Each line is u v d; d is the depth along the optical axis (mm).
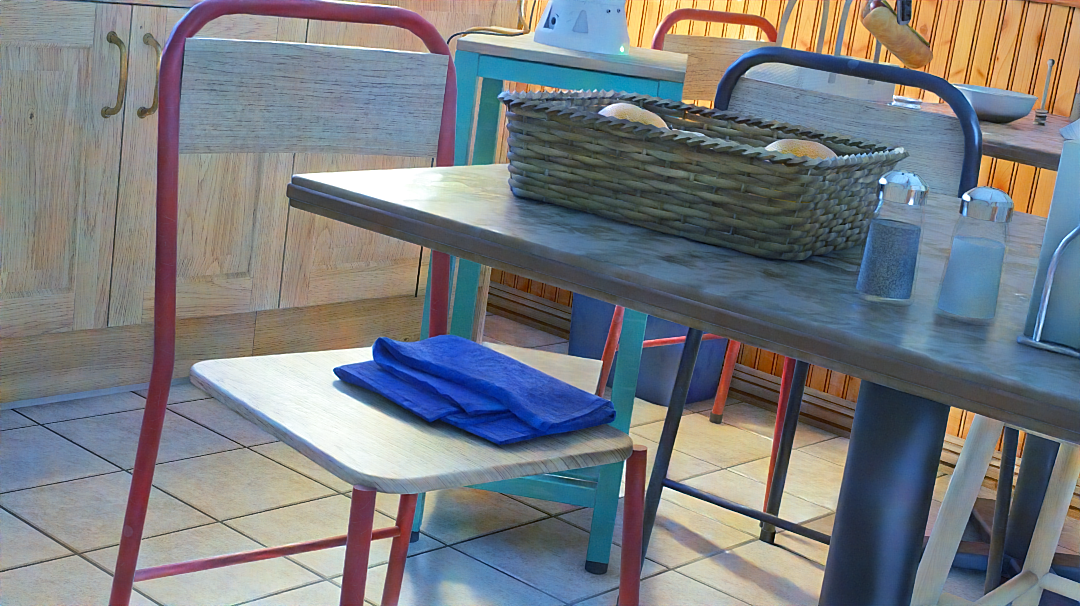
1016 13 3080
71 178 2757
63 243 2776
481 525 2617
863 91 2888
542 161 1261
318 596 2268
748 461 3147
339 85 1802
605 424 1696
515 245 1118
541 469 1555
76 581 2207
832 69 2079
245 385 1655
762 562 2629
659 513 2787
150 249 2920
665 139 1189
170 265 1672
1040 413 903
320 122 1800
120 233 2852
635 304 1063
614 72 2313
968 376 928
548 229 1166
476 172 1377
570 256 1092
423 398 1643
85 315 2841
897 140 2048
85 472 2603
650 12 3645
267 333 3259
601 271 1077
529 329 3917
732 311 1019
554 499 2464
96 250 2824
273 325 3266
